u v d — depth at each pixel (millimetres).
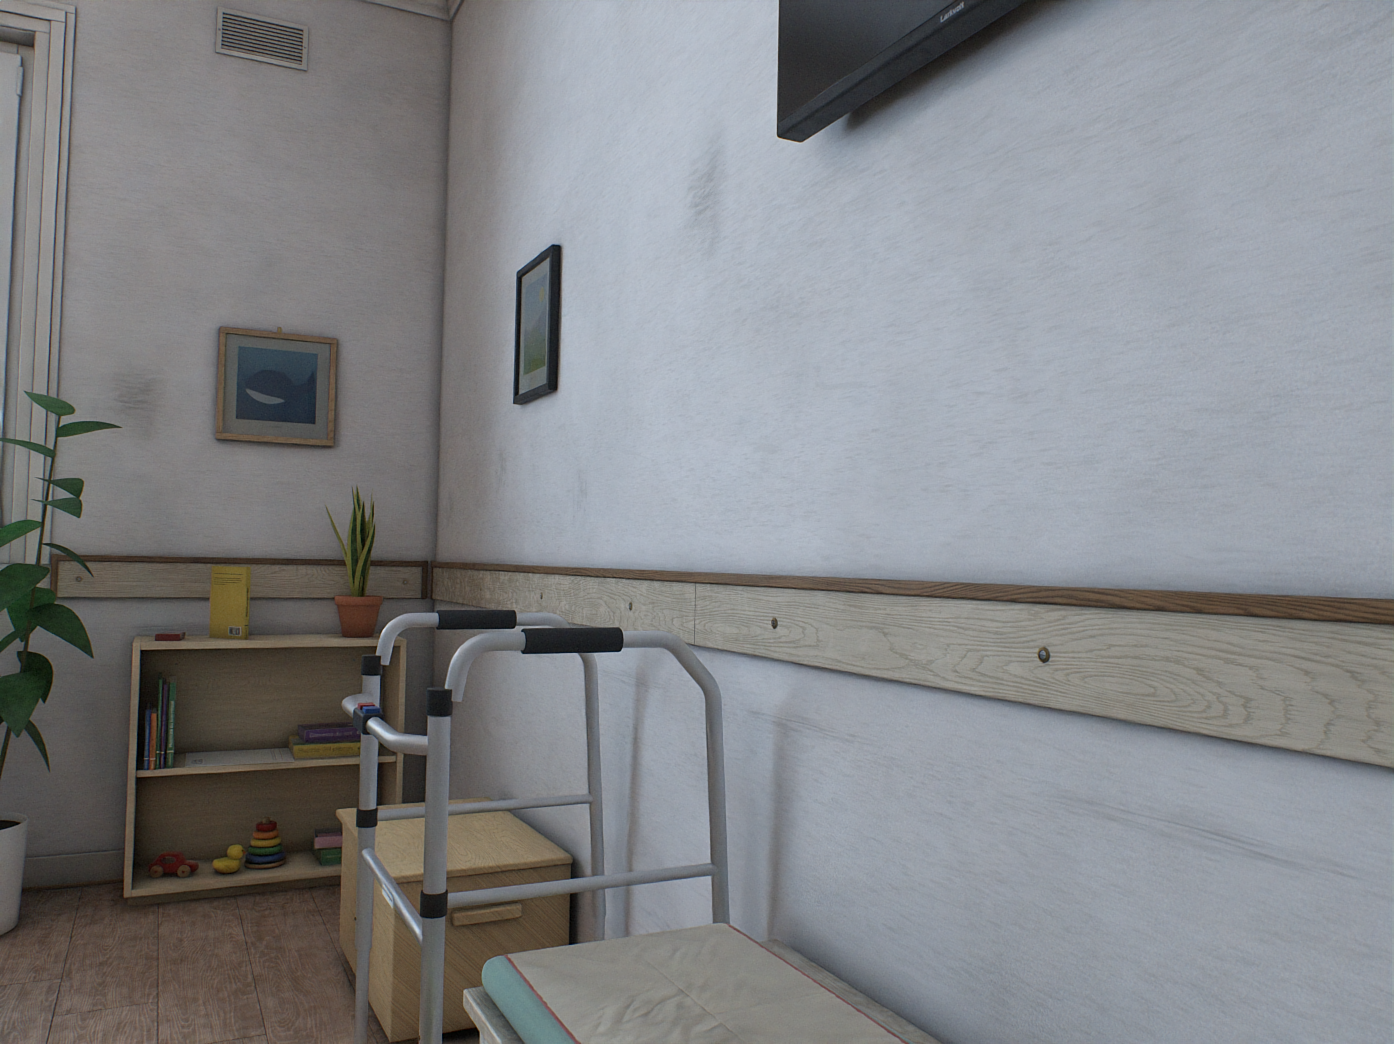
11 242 3056
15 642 2970
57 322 3027
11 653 2965
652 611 1910
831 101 1338
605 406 2193
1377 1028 778
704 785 1742
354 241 3405
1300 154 857
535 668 2536
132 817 2844
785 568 1541
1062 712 1062
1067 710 1038
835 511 1432
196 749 3135
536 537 2564
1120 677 979
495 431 2914
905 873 1272
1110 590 988
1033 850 1089
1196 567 930
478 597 2948
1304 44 856
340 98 3398
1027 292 1126
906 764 1278
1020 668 1093
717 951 1322
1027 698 1083
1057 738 1066
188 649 3134
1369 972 785
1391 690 763
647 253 2028
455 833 2370
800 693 1493
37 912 2787
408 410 3466
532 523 2596
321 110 3371
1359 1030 789
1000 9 1105
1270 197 879
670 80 1963
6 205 3050
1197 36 948
